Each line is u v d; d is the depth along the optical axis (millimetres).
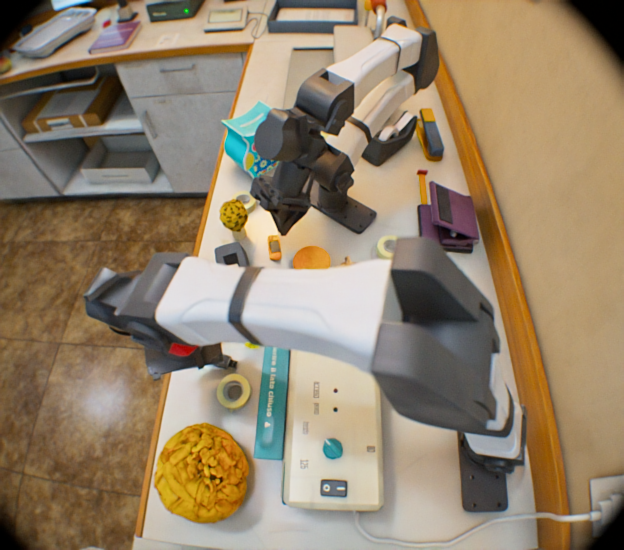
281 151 478
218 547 454
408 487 487
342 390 476
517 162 586
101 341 1571
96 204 2008
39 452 1322
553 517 338
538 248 528
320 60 1004
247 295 237
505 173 631
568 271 453
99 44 1187
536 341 518
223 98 1359
